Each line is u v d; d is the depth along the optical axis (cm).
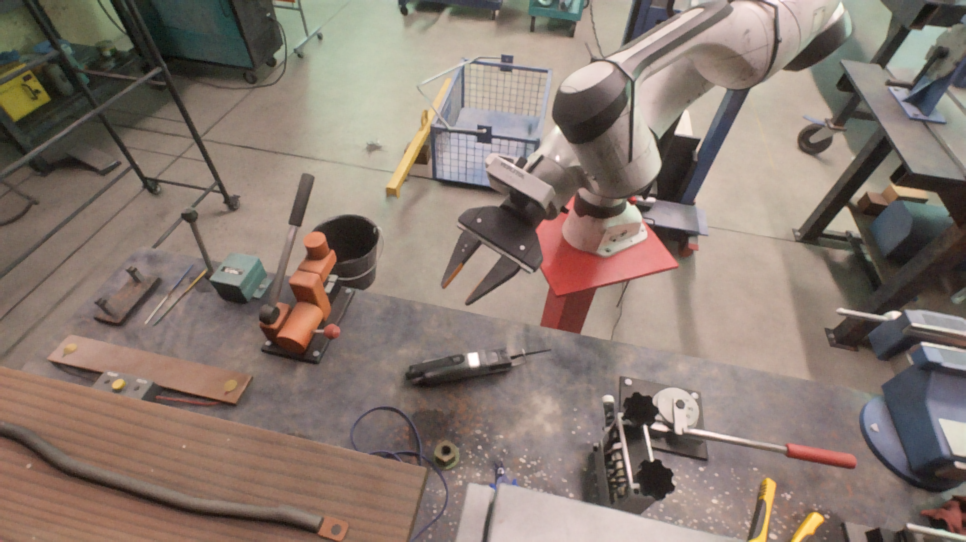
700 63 61.0
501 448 83.6
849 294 229.4
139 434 40.5
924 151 149.7
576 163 63.2
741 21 56.0
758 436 87.2
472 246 63.8
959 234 157.1
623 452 67.6
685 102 86.9
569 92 53.7
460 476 80.1
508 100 305.9
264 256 228.7
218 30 302.5
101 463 38.8
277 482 38.5
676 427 82.7
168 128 295.1
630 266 115.0
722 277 233.0
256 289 103.6
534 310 214.5
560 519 21.1
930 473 80.3
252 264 101.1
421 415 86.9
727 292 226.7
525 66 286.5
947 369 79.6
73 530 35.6
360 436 83.9
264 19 316.9
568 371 94.3
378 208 255.0
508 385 91.7
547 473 81.1
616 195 61.6
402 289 219.1
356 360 93.8
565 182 63.5
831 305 224.3
